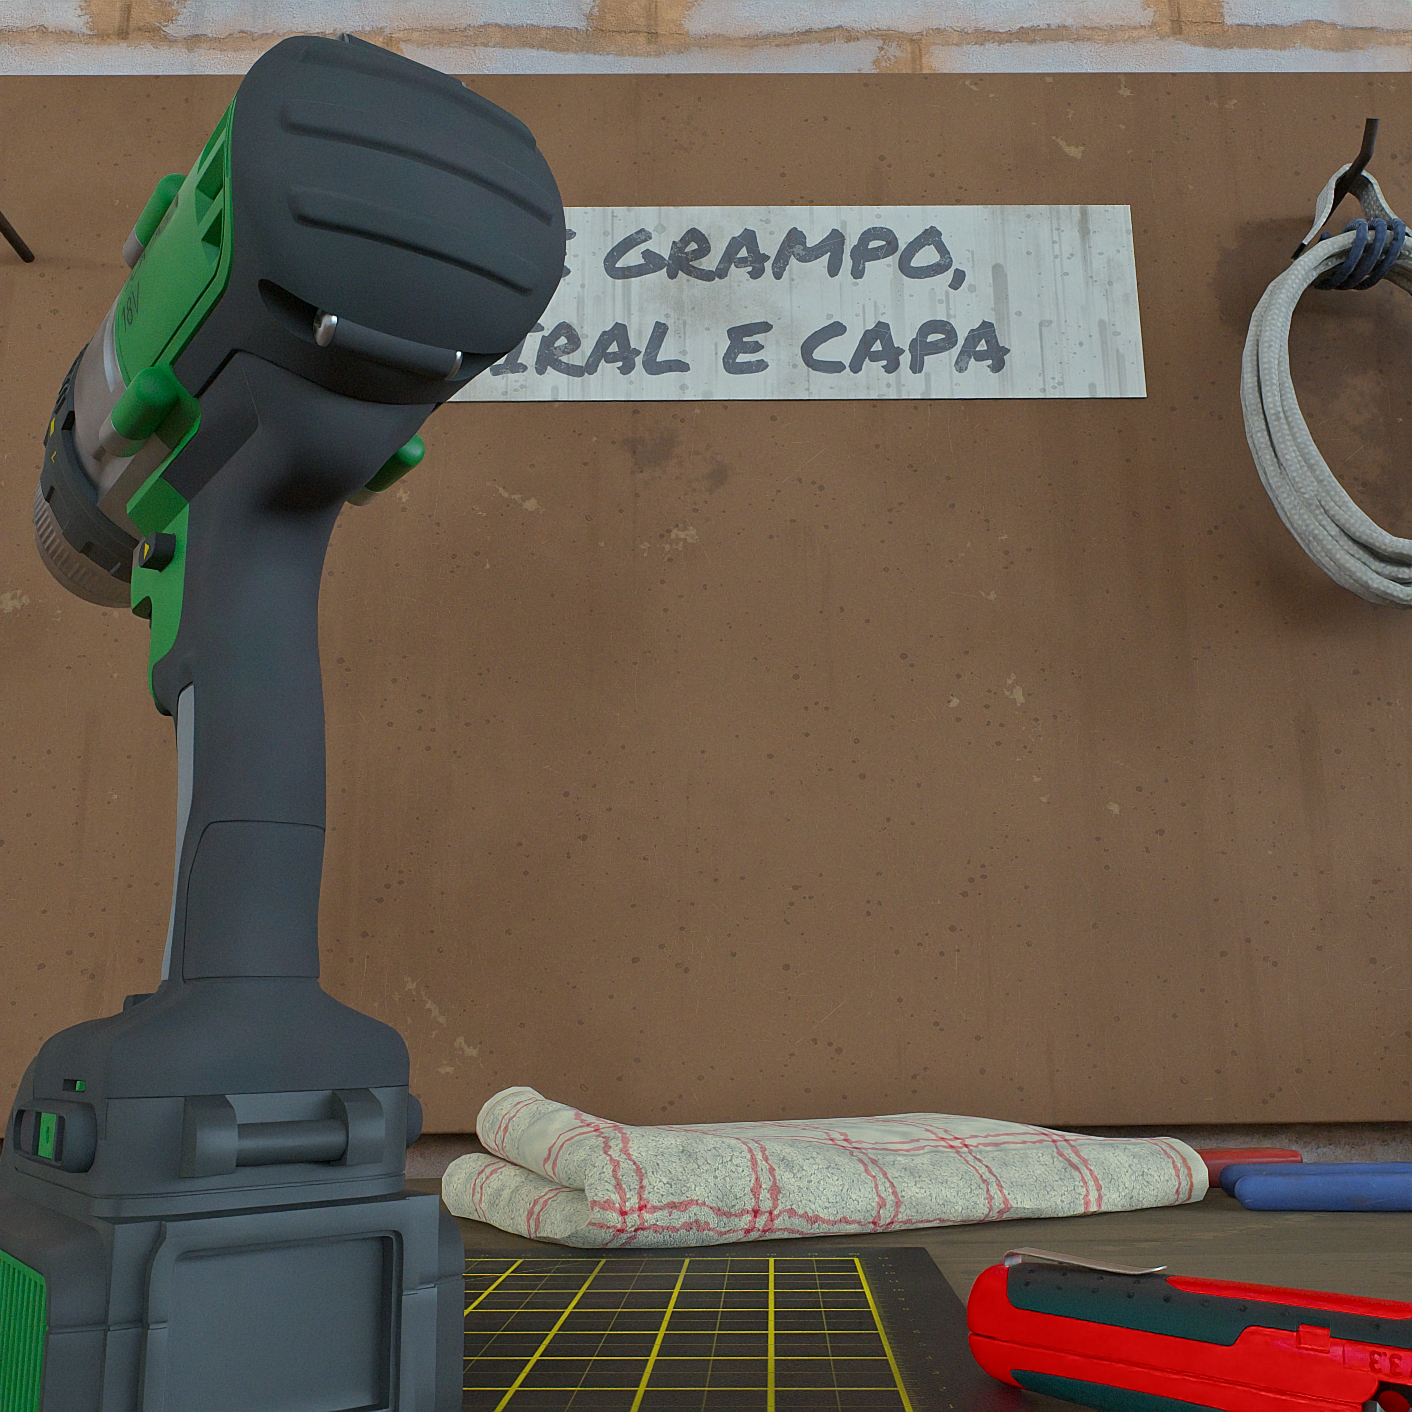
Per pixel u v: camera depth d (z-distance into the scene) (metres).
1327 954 0.710
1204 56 0.909
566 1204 0.464
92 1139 0.210
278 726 0.239
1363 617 0.750
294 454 0.230
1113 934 0.711
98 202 0.797
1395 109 0.820
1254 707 0.738
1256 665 0.743
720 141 0.810
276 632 0.248
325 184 0.202
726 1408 0.258
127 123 0.809
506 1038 0.696
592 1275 0.396
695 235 0.795
